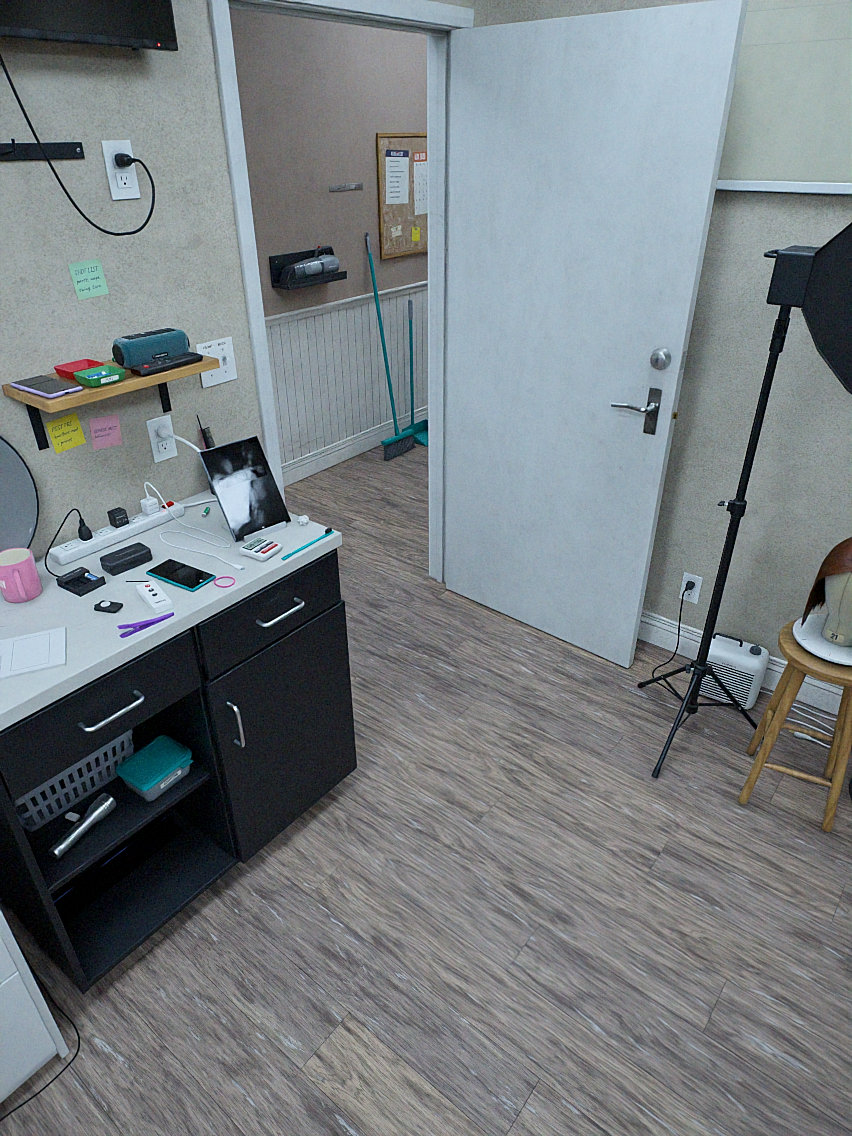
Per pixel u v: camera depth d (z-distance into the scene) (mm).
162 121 1660
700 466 2522
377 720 2566
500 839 2130
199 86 1701
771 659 2638
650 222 2093
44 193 1518
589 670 2795
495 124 2281
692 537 2648
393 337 4614
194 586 1618
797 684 1996
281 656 1816
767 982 1766
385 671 2800
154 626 1504
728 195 2138
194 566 1712
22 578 1557
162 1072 1608
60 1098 1566
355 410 4552
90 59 1506
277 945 1857
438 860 2070
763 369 2269
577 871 2036
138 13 1483
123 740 1776
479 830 2158
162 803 1736
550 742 2467
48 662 1394
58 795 1685
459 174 2432
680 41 1871
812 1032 1668
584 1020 1694
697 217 2007
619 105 2025
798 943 1850
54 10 1369
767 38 1919
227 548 1785
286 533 1850
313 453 4371
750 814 2200
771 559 2497
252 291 1976
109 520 1814
